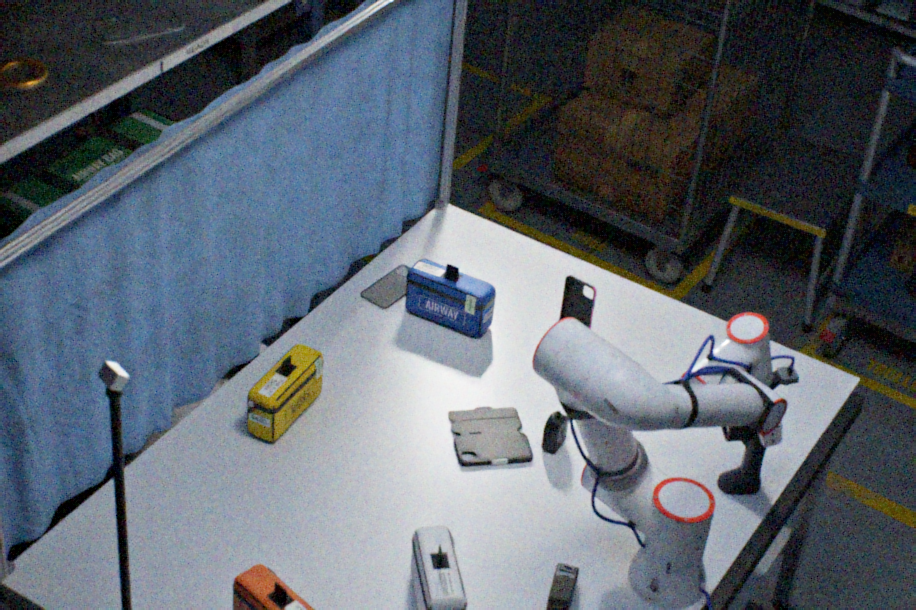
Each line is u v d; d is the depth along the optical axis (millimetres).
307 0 3421
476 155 5743
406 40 3760
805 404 3713
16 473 3101
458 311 3768
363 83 3690
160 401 3432
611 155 5131
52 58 3064
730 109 5295
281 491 3370
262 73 3306
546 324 3861
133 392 3333
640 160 5077
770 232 5523
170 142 3080
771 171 5137
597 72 5219
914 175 4789
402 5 3693
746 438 3370
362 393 3623
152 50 3115
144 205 3131
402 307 3868
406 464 3461
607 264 5310
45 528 3233
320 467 3433
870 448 4726
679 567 3163
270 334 3744
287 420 3479
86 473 3310
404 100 3855
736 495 3468
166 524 3274
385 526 3318
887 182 4749
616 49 5140
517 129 5430
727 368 3122
